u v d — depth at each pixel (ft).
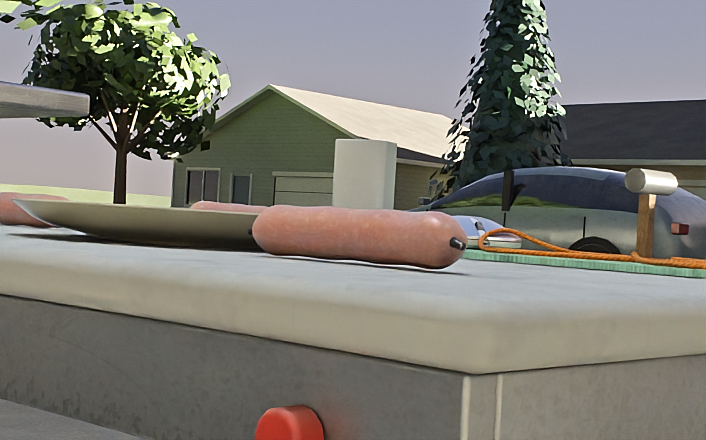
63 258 1.492
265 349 1.242
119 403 1.420
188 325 1.341
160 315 1.348
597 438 1.232
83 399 1.473
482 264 2.045
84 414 1.469
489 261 2.267
